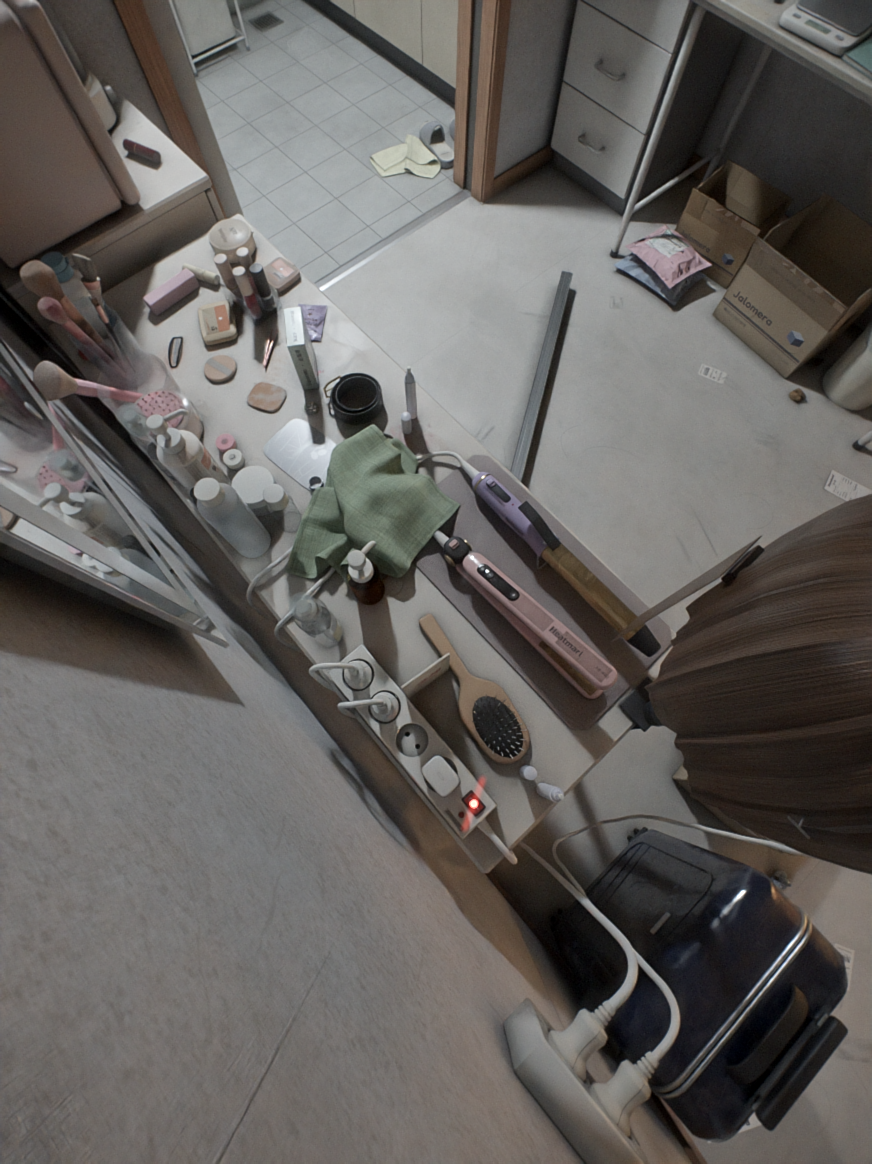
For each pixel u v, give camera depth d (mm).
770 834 335
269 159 2031
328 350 840
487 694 661
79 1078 109
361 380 793
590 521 1554
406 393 744
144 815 203
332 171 2009
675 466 1611
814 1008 734
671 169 1916
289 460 777
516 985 584
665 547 1529
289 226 1920
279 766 413
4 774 155
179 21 2053
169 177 879
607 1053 796
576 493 1583
